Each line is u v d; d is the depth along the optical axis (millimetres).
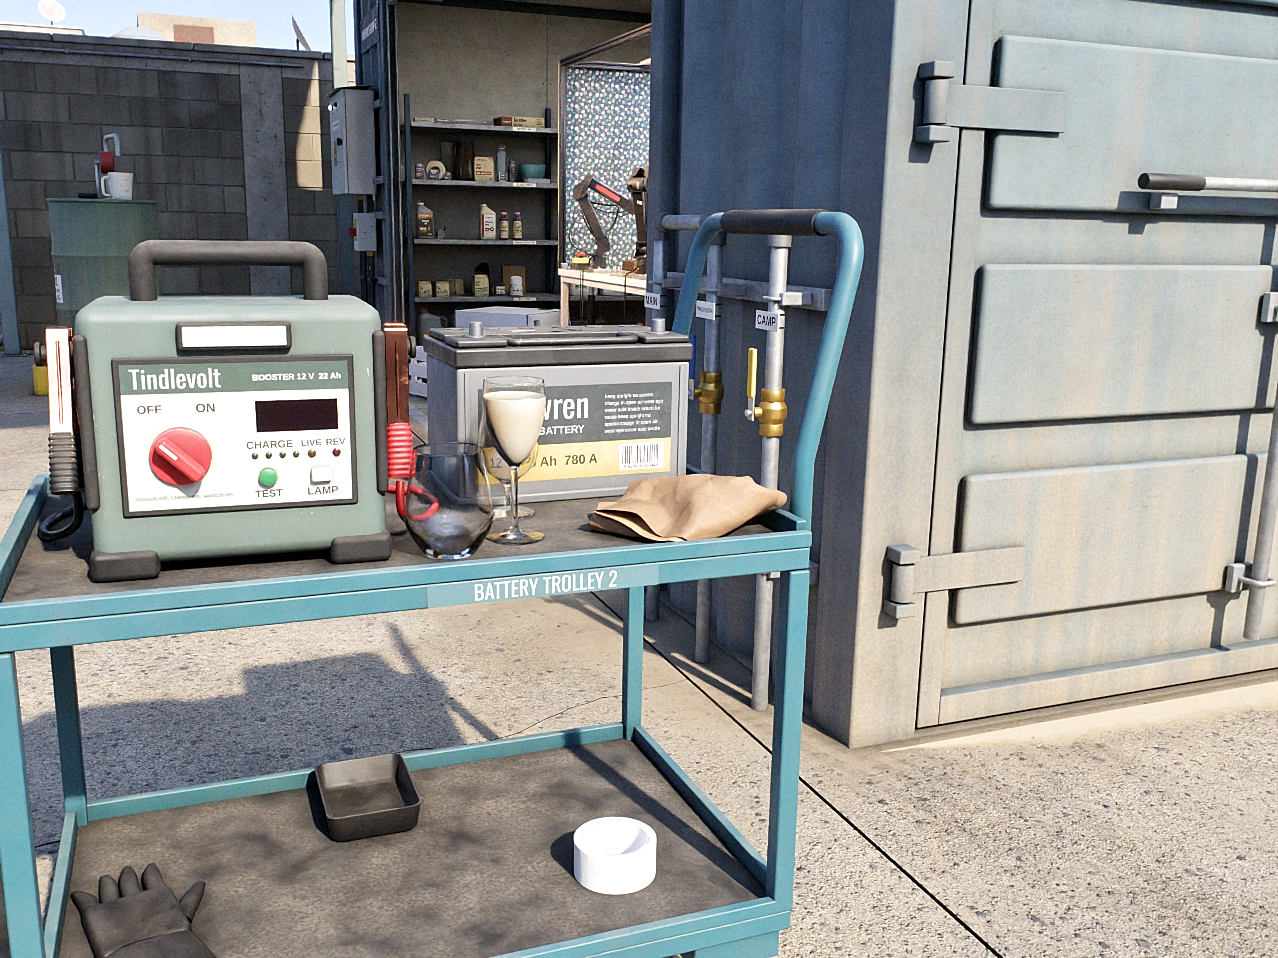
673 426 1455
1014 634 2341
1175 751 2212
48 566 1115
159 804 1532
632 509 1238
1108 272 2205
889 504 2116
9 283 7905
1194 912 1688
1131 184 2182
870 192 2017
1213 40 2219
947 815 1955
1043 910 1686
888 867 1792
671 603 3001
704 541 1200
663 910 1328
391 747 2170
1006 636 2334
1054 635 2382
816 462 2299
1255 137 2271
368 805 1546
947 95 1936
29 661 2555
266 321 1061
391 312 6625
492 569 1117
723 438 2650
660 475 1462
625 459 1438
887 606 2142
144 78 8262
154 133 8356
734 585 2651
